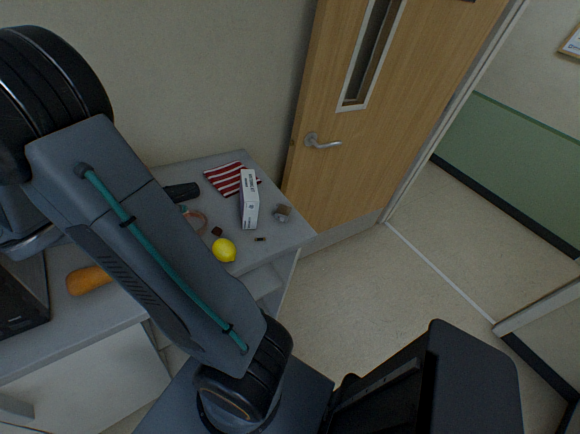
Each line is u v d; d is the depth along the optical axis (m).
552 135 2.303
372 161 1.507
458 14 1.077
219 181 0.961
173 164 0.997
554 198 2.416
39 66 0.194
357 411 0.393
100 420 0.957
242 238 0.820
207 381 0.340
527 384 1.581
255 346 0.354
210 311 0.283
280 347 0.390
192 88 0.865
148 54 0.738
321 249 1.985
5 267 0.465
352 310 1.708
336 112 1.079
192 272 0.285
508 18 1.282
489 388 0.267
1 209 0.317
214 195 0.924
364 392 0.386
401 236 2.246
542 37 2.178
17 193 0.298
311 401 0.534
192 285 0.283
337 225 1.846
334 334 1.582
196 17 0.744
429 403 0.402
